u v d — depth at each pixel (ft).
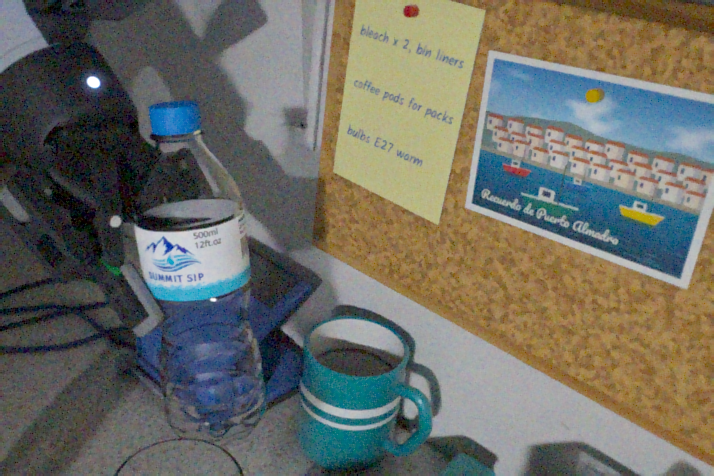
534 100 1.354
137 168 1.368
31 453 1.713
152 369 1.980
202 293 1.223
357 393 1.640
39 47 1.301
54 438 1.765
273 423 1.904
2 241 2.614
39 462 1.691
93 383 1.966
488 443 1.764
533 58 1.338
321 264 2.023
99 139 1.357
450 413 1.828
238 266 1.258
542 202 1.403
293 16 1.829
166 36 2.244
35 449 1.726
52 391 1.918
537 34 1.319
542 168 1.382
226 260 1.230
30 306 2.230
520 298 1.509
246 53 1.998
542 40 1.316
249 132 2.086
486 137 1.451
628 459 1.499
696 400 1.300
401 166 1.631
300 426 1.789
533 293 1.482
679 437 1.348
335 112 1.738
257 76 1.992
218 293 1.236
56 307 2.230
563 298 1.435
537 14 1.309
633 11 1.194
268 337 2.181
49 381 1.953
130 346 2.113
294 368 2.057
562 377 1.495
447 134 1.517
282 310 1.868
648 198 1.254
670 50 1.166
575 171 1.336
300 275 2.103
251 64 1.996
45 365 2.012
